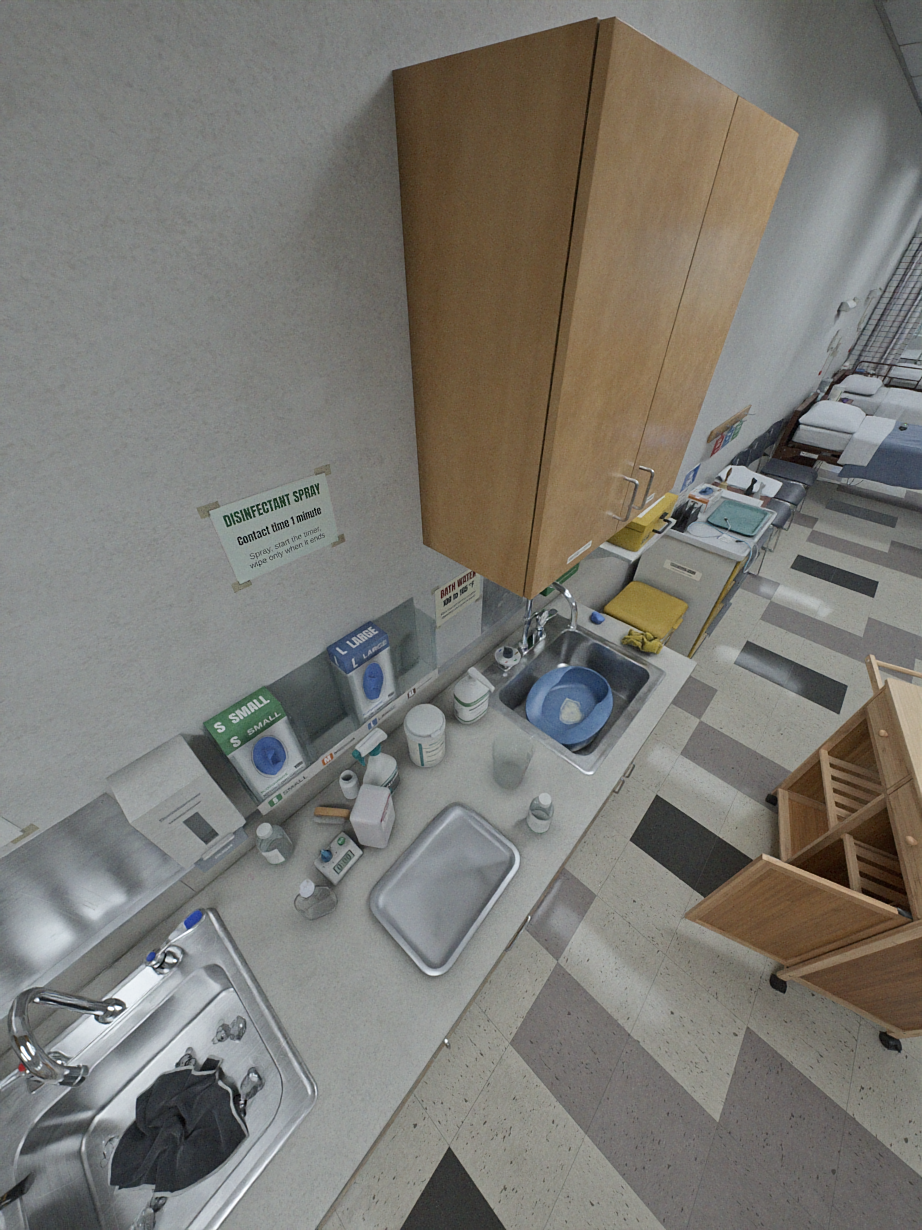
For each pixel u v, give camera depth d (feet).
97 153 1.370
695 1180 4.145
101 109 1.337
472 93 1.691
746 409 9.531
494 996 5.123
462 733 4.374
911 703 4.761
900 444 12.523
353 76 1.761
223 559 2.289
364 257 2.117
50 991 2.305
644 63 1.508
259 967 2.955
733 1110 4.484
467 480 2.765
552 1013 5.020
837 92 5.431
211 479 2.064
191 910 3.196
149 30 1.336
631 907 5.831
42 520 1.677
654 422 3.129
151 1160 2.572
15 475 1.565
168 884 3.025
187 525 2.078
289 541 2.529
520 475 2.460
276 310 1.941
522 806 3.824
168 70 1.400
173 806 2.338
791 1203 4.056
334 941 3.071
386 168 2.008
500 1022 4.955
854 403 16.901
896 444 12.539
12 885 2.249
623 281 2.022
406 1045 2.684
